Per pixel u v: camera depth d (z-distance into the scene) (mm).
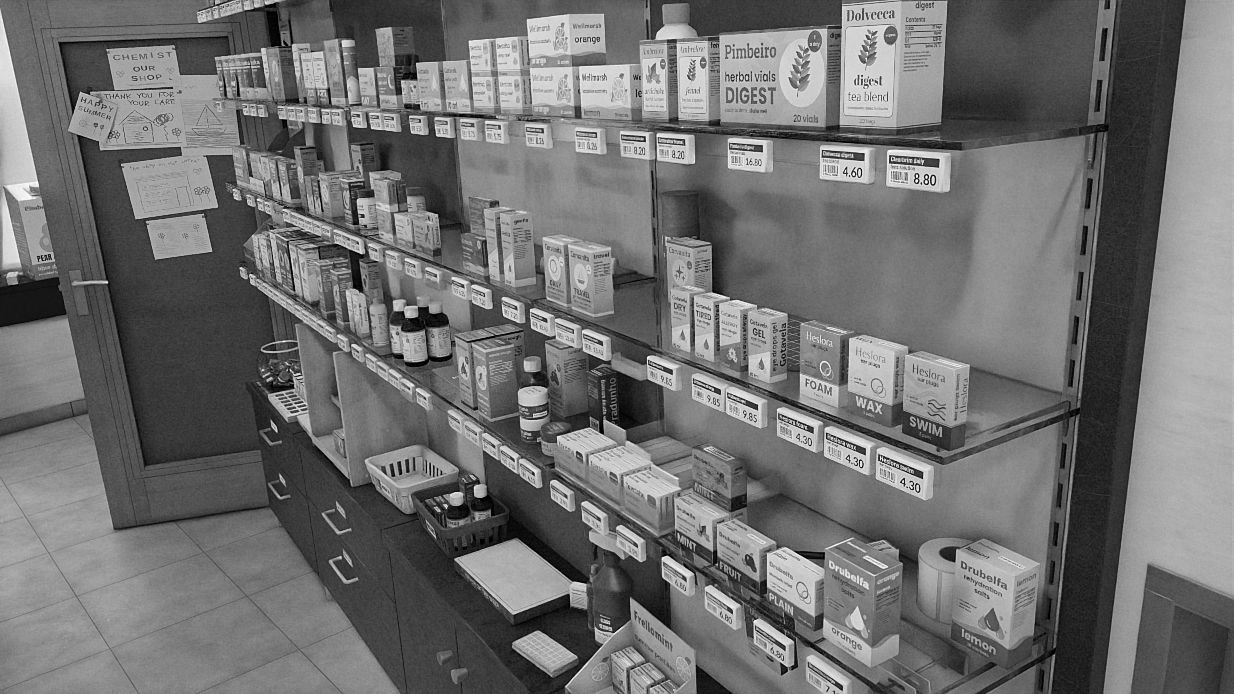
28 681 3002
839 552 1130
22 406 5159
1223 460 954
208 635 3204
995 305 1149
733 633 1761
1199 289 941
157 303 3798
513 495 2504
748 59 1086
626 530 1482
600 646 1960
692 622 1875
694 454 1395
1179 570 1014
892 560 1107
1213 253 924
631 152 1259
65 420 5289
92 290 3706
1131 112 931
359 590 2890
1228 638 1115
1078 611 1090
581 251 1489
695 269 1474
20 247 5139
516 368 2023
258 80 3011
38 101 3489
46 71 3471
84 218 3630
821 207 1361
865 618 1103
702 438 1723
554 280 1583
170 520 4025
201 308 3848
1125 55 925
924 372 957
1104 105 990
